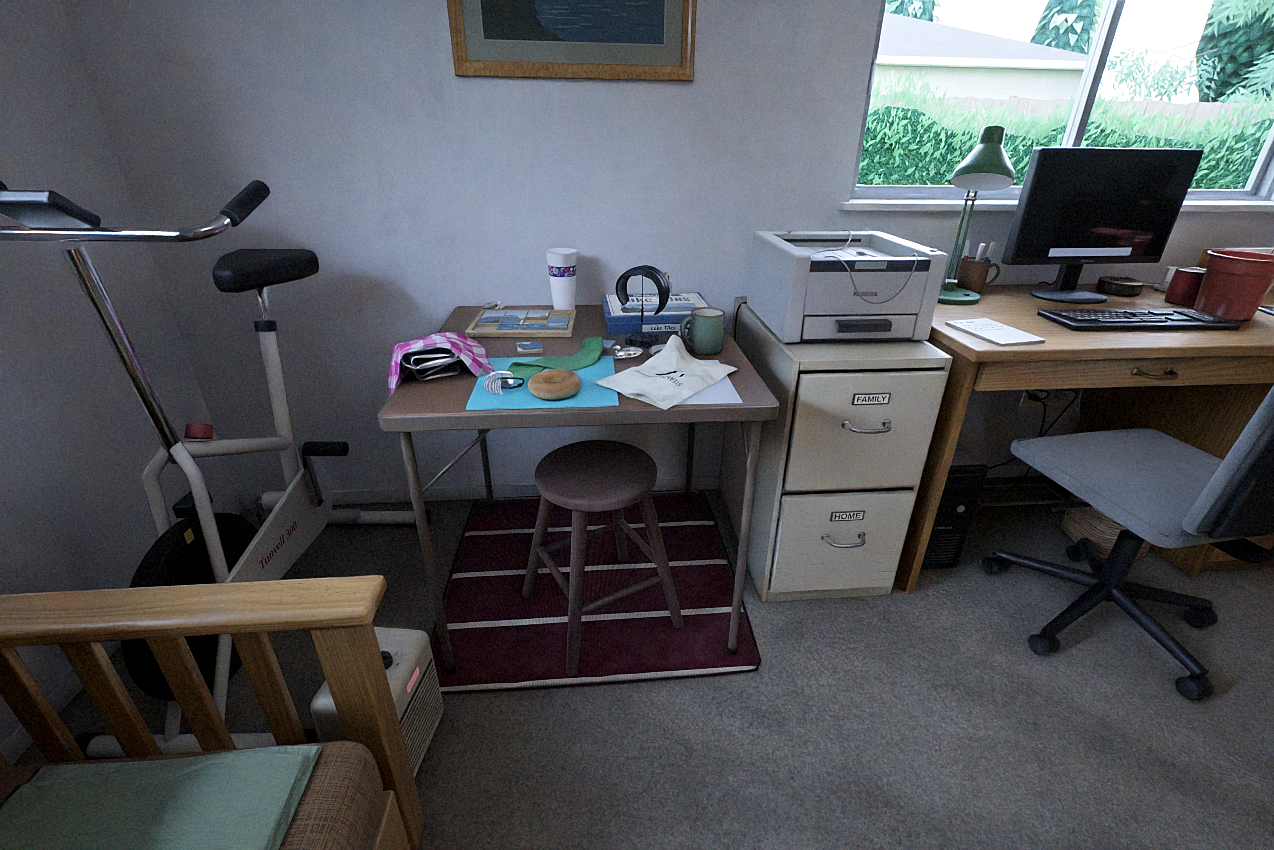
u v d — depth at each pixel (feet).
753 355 5.364
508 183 5.359
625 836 3.566
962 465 5.301
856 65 5.197
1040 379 4.530
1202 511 3.718
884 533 5.046
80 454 4.538
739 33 5.004
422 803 3.725
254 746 3.904
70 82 4.552
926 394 4.463
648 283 5.895
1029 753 4.081
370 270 5.586
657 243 5.727
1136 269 6.330
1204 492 3.697
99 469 4.708
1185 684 4.484
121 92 4.781
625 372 4.074
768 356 4.913
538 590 5.432
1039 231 5.324
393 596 5.373
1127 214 5.360
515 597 5.345
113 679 2.775
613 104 5.154
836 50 5.130
